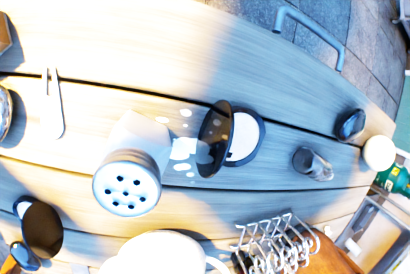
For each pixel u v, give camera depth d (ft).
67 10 0.377
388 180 3.467
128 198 0.285
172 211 0.711
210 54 0.531
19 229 0.574
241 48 0.544
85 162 0.556
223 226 0.818
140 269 0.511
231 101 0.602
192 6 0.465
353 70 2.849
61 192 0.570
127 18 0.437
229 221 0.814
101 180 0.262
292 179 0.819
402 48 3.160
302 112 0.691
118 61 0.477
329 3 2.224
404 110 3.720
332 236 1.348
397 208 3.478
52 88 0.448
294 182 0.832
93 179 0.261
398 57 3.210
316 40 2.432
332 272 0.612
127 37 0.458
